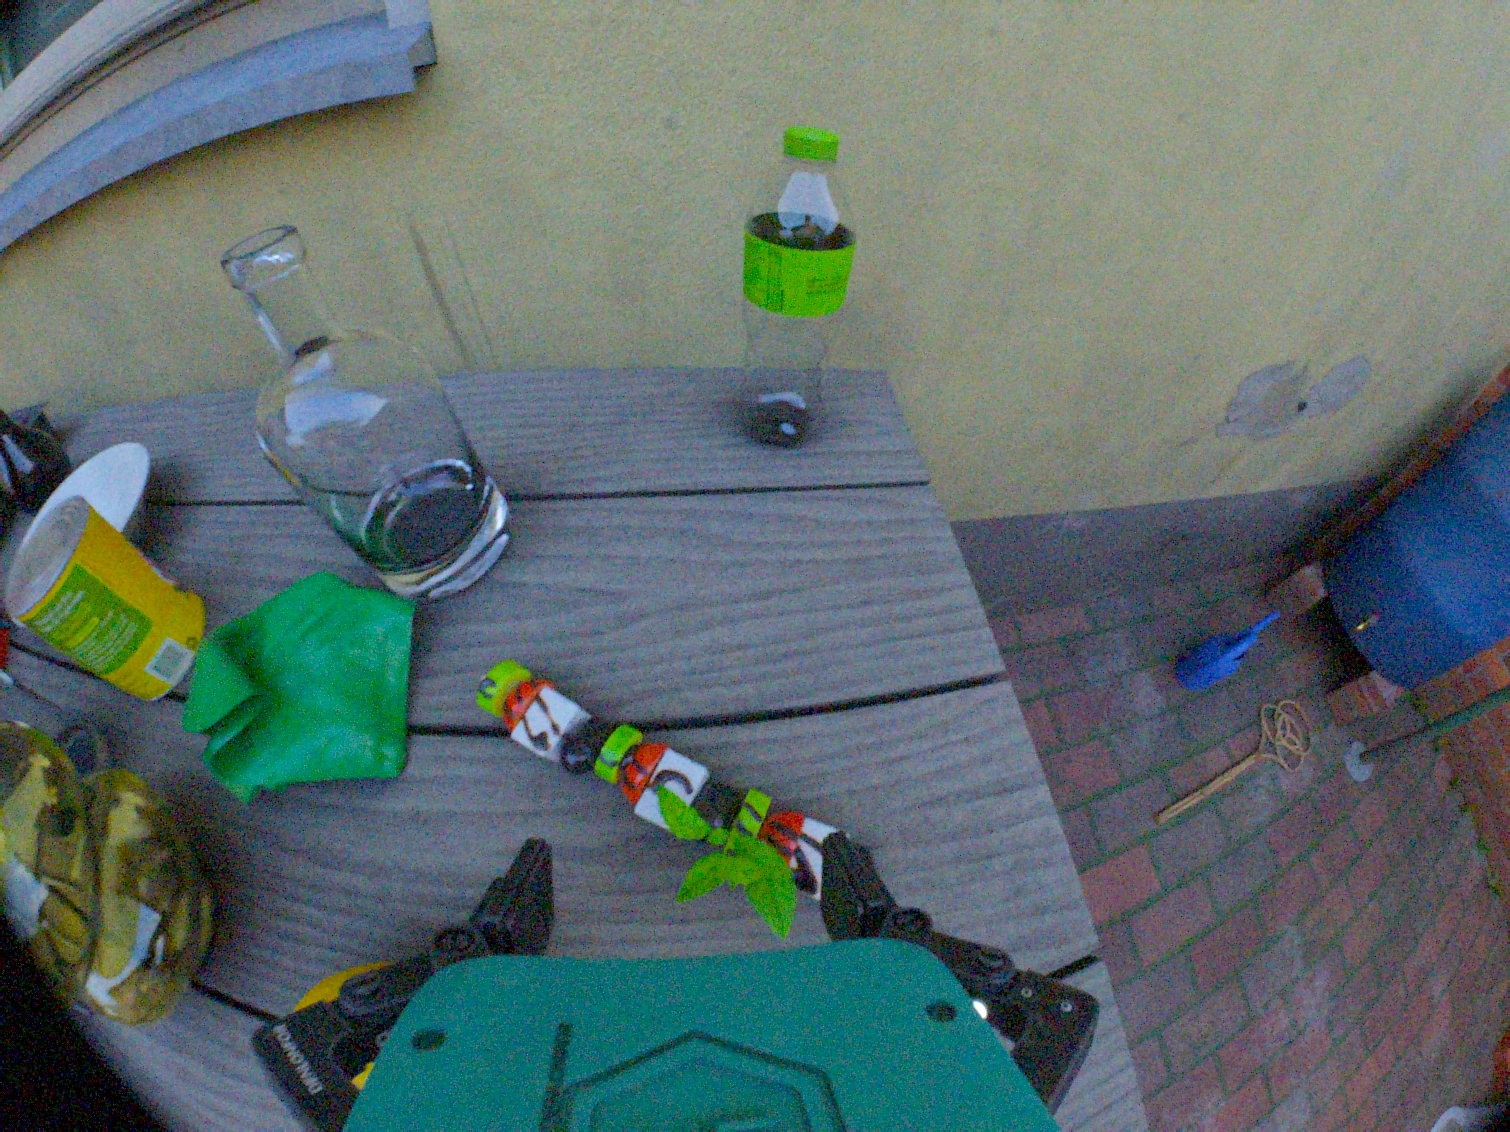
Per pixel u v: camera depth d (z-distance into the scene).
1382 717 1.012
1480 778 0.723
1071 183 0.343
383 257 0.283
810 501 0.305
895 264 0.382
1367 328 0.543
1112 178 0.342
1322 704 1.048
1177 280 0.434
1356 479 1.076
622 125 0.266
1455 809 0.743
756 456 0.326
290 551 0.208
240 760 0.109
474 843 0.146
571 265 0.330
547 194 0.287
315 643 0.151
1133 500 0.803
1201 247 0.404
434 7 0.180
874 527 0.297
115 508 0.171
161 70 0.128
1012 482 0.673
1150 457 0.698
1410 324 0.553
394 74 0.180
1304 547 1.516
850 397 0.389
